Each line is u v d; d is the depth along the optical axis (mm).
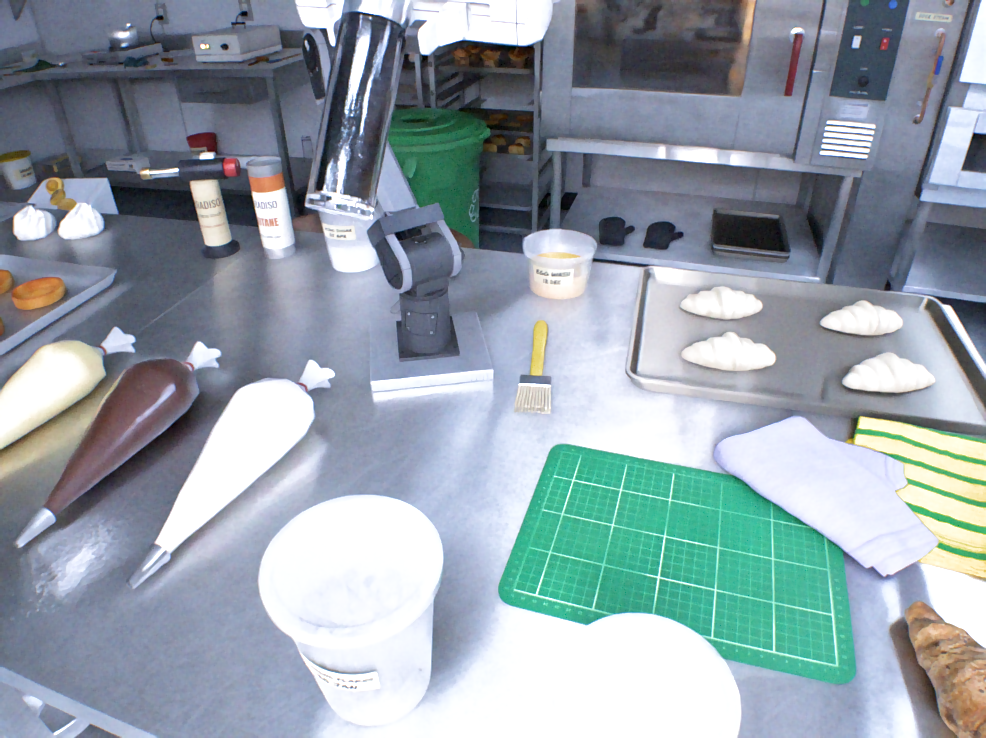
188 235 1271
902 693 470
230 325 966
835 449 668
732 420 757
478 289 1046
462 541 615
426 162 2500
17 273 1142
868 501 600
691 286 1035
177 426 767
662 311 970
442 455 718
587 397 801
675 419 761
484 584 573
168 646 521
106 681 493
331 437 746
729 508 637
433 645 523
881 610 534
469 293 1035
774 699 474
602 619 537
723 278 1024
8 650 512
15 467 706
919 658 479
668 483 669
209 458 648
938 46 2059
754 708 469
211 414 785
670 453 712
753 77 2208
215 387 833
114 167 3977
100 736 1093
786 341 893
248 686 492
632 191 3515
